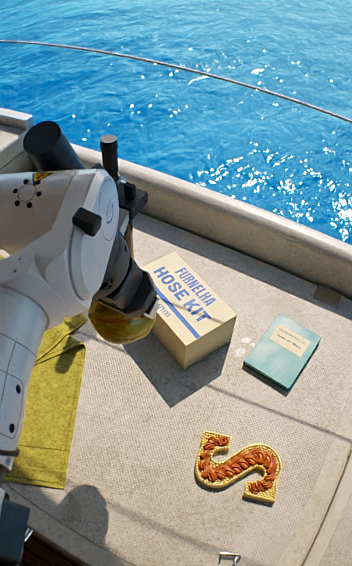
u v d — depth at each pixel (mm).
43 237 297
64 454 757
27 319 284
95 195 321
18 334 276
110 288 453
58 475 732
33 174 341
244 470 742
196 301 861
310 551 659
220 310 849
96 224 297
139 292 516
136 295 516
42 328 302
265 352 886
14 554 245
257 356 880
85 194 317
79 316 942
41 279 287
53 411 807
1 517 248
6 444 247
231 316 841
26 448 760
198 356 865
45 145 341
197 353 853
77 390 836
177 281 891
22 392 272
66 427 789
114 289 461
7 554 241
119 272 447
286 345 896
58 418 799
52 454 756
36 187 330
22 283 283
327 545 661
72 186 323
